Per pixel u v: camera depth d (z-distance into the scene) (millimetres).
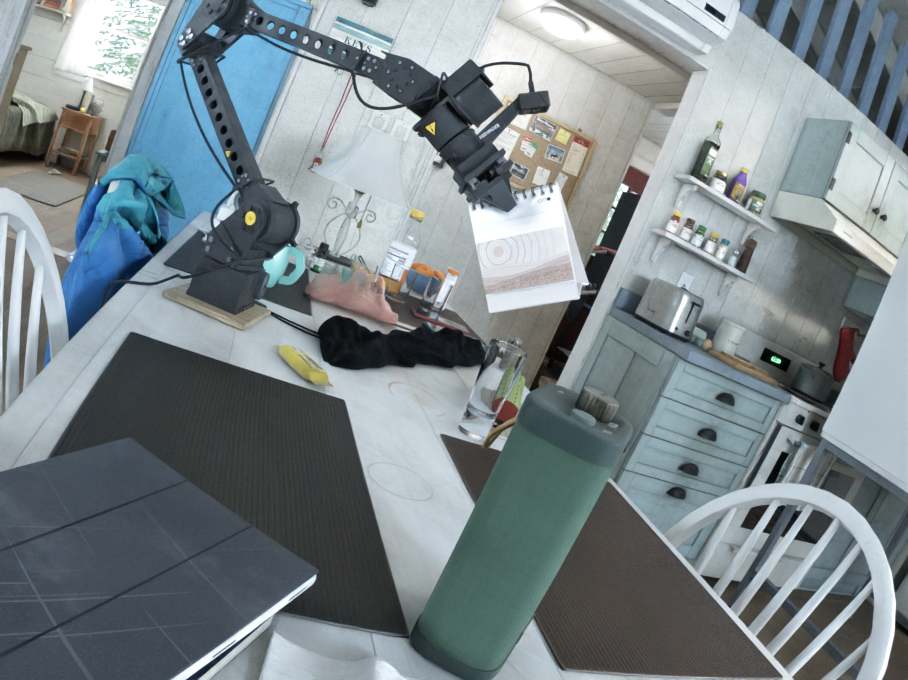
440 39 2303
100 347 693
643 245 2759
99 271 1010
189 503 429
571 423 391
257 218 950
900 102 3676
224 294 986
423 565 562
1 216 587
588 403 424
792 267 2996
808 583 3038
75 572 313
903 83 3629
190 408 652
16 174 4613
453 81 843
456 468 810
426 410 979
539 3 2950
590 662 504
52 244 3394
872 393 2164
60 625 273
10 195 580
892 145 2943
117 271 1057
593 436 386
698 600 697
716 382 2360
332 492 617
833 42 3076
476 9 2295
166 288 1006
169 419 610
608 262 5600
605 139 3818
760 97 2676
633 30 2538
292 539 513
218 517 430
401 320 1515
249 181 977
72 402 554
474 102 837
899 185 2648
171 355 759
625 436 409
